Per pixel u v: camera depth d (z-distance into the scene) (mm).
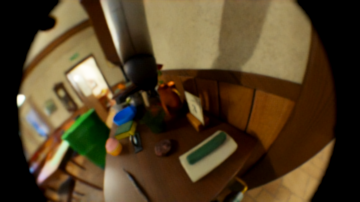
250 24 83
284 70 78
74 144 592
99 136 827
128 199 143
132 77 148
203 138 241
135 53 126
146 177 189
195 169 153
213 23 132
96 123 833
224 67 180
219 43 153
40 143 1036
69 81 1416
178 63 331
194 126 277
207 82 250
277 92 99
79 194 678
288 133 97
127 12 68
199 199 124
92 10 404
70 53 1192
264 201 353
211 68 215
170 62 379
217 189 129
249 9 68
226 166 159
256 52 104
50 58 784
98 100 2803
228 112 237
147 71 147
